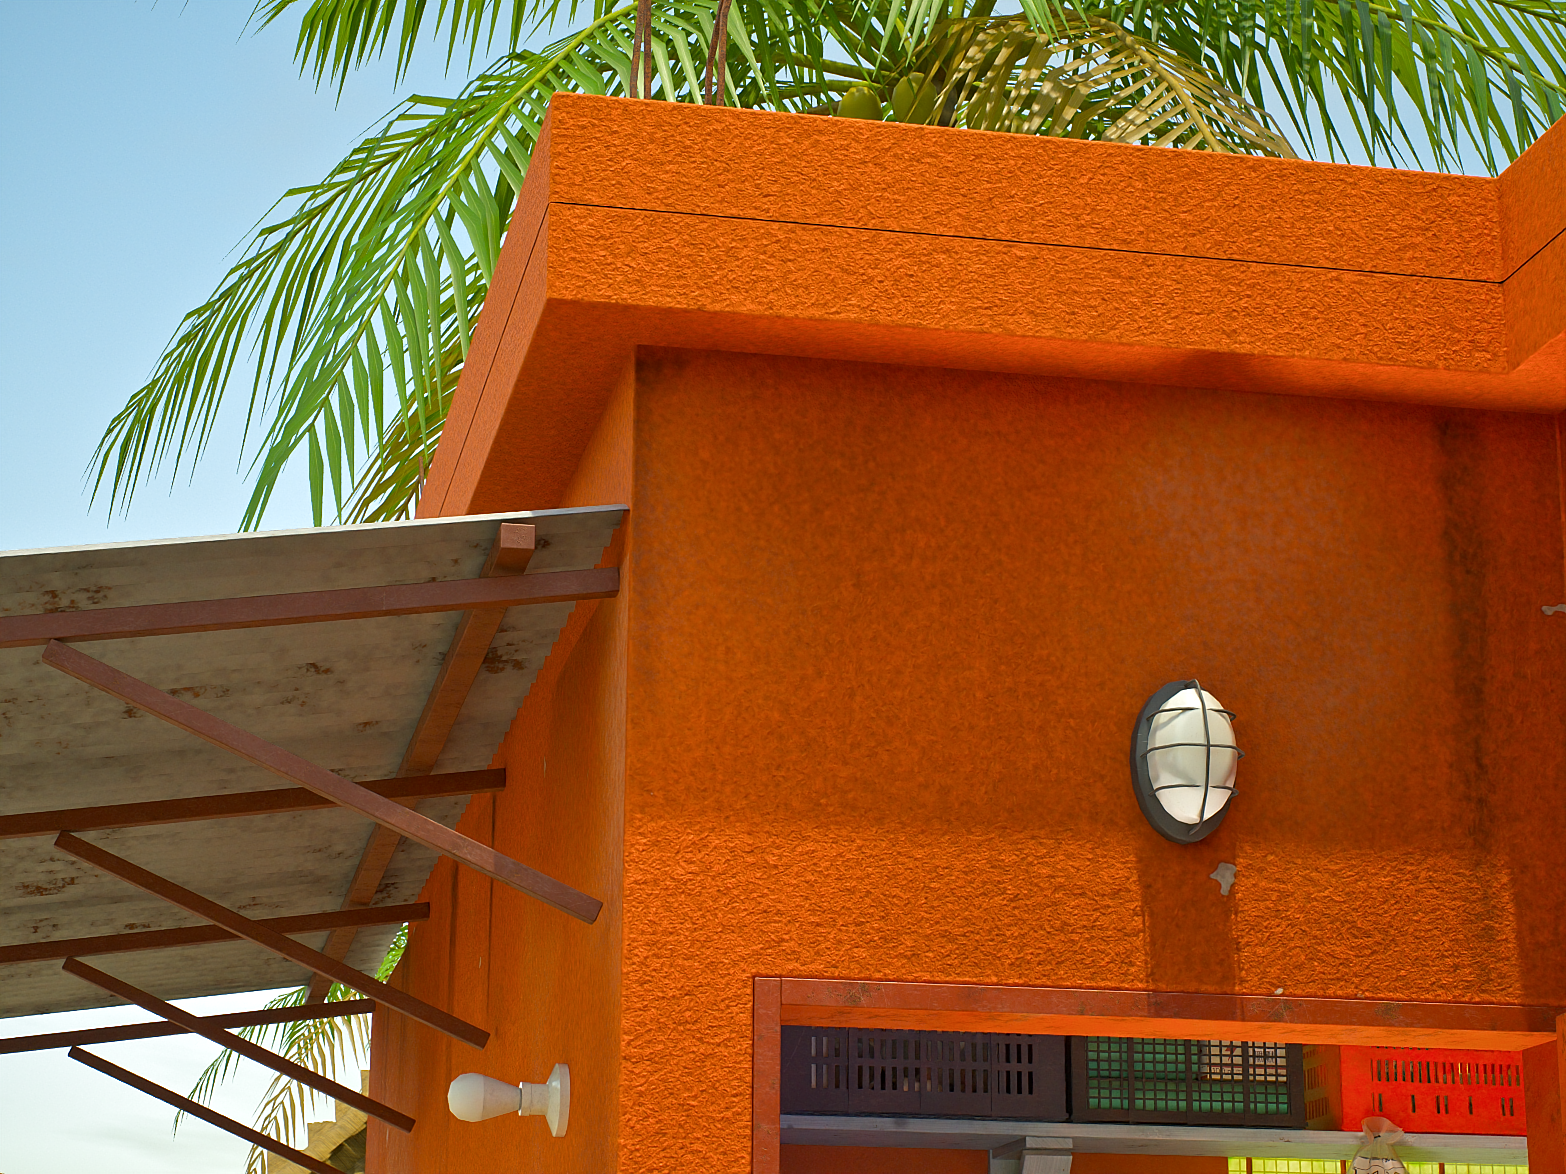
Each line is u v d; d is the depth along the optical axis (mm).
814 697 3656
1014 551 3755
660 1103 3493
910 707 3676
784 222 3809
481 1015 4888
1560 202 3699
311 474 8166
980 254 3717
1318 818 3742
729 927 3562
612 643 3753
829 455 3740
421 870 5820
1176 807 3646
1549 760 3823
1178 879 3686
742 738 3625
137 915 5850
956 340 3710
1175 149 3809
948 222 3720
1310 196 3827
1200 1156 6342
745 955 3557
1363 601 3829
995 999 3600
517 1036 4424
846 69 11498
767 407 3740
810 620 3680
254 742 3588
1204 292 3763
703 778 3603
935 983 3596
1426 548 3866
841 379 3769
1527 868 3779
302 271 11449
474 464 4294
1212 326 3753
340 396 8351
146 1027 6861
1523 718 3831
